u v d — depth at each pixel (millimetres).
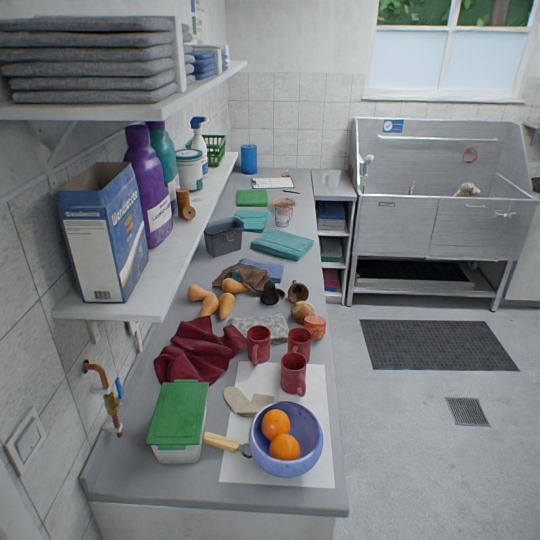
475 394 2388
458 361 2623
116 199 763
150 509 965
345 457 2029
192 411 1037
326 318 1541
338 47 2806
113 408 983
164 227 1055
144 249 939
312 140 3133
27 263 724
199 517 970
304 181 2950
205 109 2196
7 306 675
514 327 2939
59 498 851
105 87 617
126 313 793
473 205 2651
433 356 2663
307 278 1790
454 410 2283
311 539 992
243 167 3067
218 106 2583
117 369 1136
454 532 1722
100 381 1031
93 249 756
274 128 3103
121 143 1115
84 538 966
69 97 619
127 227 822
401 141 3068
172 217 1203
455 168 3146
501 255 2821
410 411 2279
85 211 719
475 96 2958
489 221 2700
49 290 795
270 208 2494
